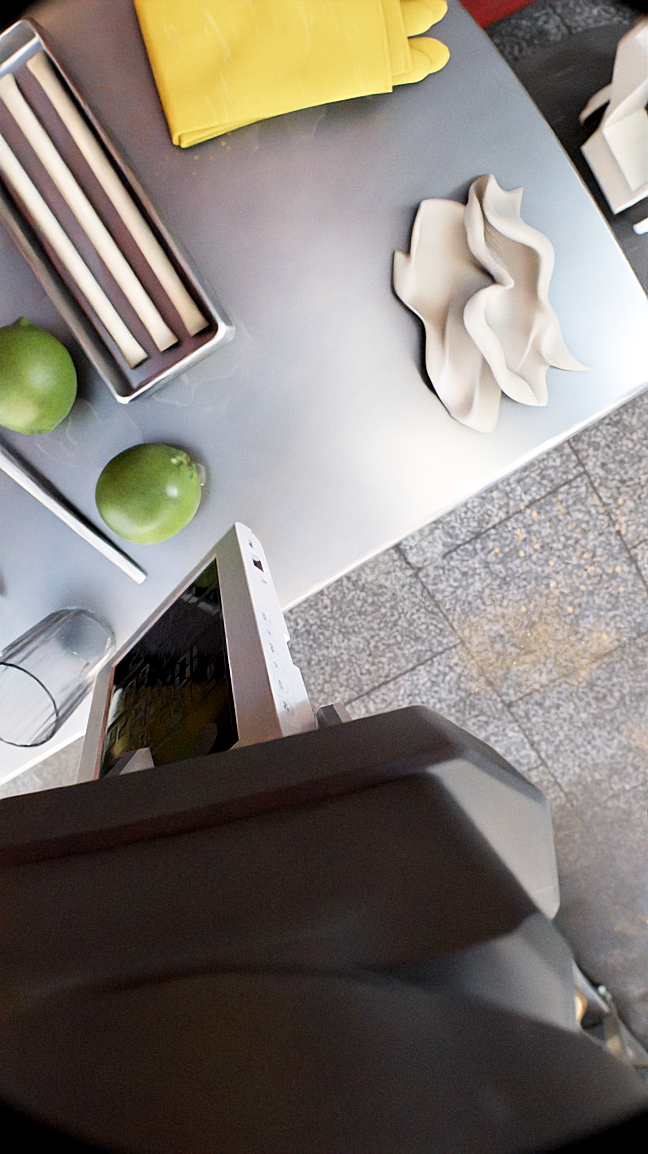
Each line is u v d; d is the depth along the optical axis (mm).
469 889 63
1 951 64
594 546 1143
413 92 296
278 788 92
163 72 289
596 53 710
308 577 404
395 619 1239
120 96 308
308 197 321
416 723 107
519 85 289
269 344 353
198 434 376
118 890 74
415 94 296
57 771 1486
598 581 1168
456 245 320
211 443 377
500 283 311
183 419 374
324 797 91
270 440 373
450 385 346
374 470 374
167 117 300
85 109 287
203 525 398
